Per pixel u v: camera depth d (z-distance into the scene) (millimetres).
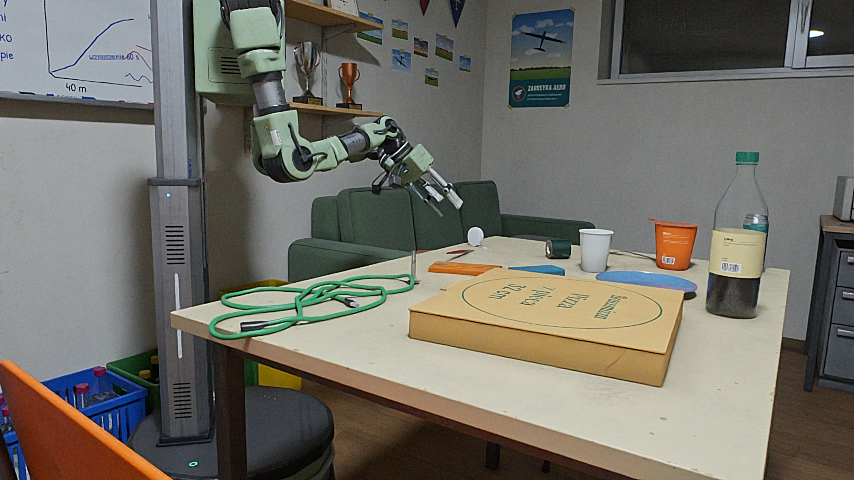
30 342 1692
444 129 3495
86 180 1778
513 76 3727
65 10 1661
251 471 1292
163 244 1320
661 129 3261
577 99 3511
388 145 1460
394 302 965
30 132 1632
